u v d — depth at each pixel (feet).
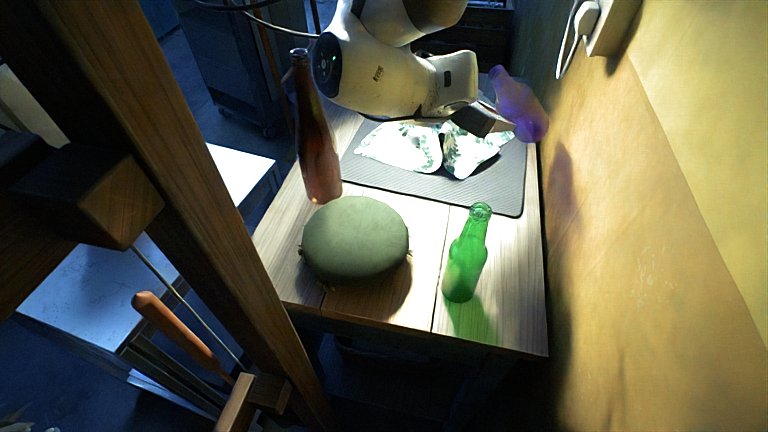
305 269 1.998
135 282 1.981
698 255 0.921
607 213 1.463
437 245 2.108
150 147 0.626
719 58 0.969
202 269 0.908
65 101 0.554
